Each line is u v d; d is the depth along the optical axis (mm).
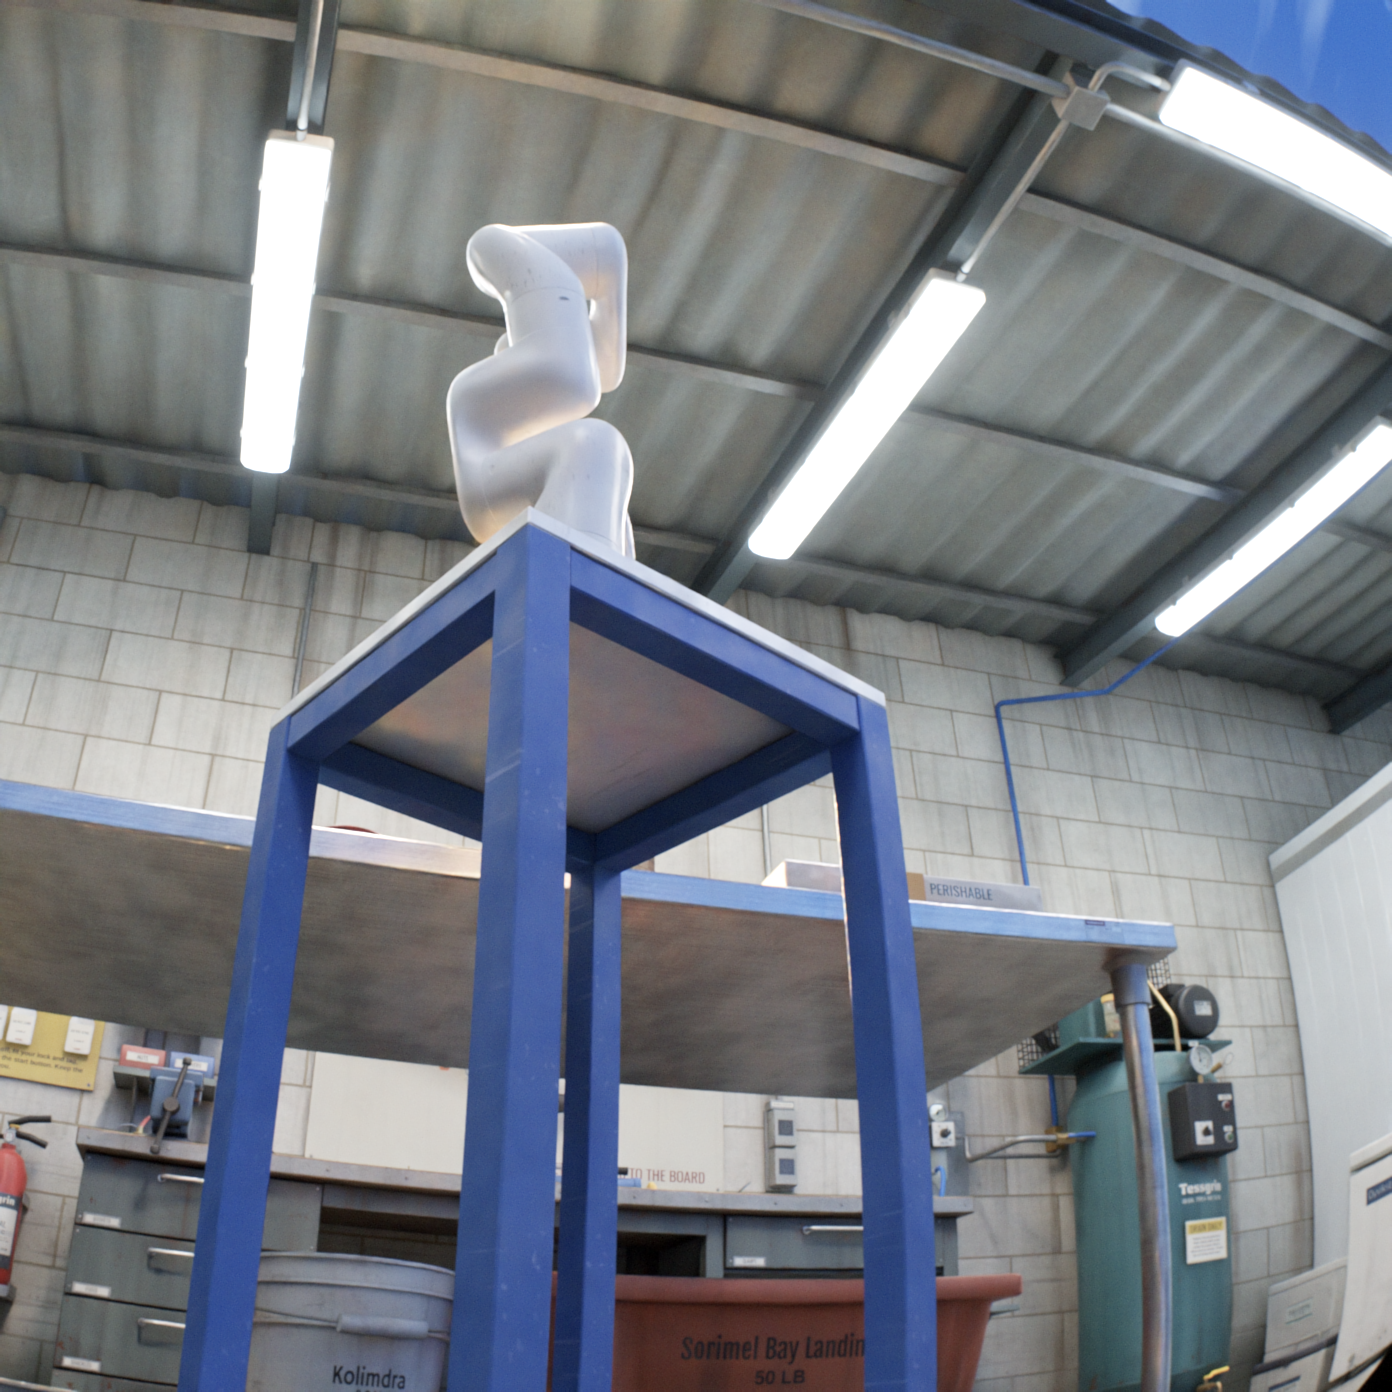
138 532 4483
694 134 2959
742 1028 1689
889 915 926
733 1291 1270
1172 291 3188
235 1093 933
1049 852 4399
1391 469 3672
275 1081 956
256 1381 1216
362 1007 1701
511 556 885
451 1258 3332
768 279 3390
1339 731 4991
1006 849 4375
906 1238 787
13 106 3008
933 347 3090
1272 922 4395
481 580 913
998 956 1437
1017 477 4040
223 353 3837
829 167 3011
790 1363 1265
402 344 3764
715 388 3811
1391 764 3891
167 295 3623
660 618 923
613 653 1007
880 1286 784
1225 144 2343
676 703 1061
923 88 2718
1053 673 4875
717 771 1152
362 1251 3305
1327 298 3033
